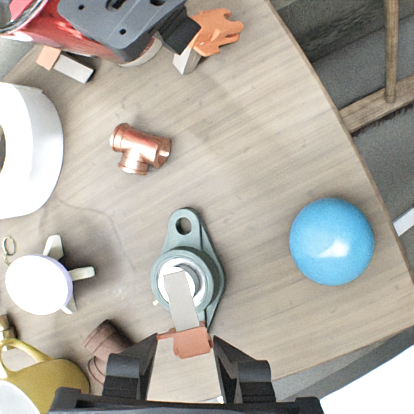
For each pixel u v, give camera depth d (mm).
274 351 360
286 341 356
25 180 364
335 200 290
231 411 176
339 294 336
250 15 329
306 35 854
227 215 359
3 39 387
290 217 342
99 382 383
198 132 358
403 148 1035
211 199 362
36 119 367
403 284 317
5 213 379
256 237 353
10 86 360
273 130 337
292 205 340
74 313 430
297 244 294
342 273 277
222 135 351
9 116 363
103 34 146
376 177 1071
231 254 362
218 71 345
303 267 294
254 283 359
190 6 345
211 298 346
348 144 319
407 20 972
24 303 383
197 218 357
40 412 335
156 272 360
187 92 356
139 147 350
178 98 360
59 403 177
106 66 380
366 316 330
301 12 716
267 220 348
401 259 315
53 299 365
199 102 354
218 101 349
